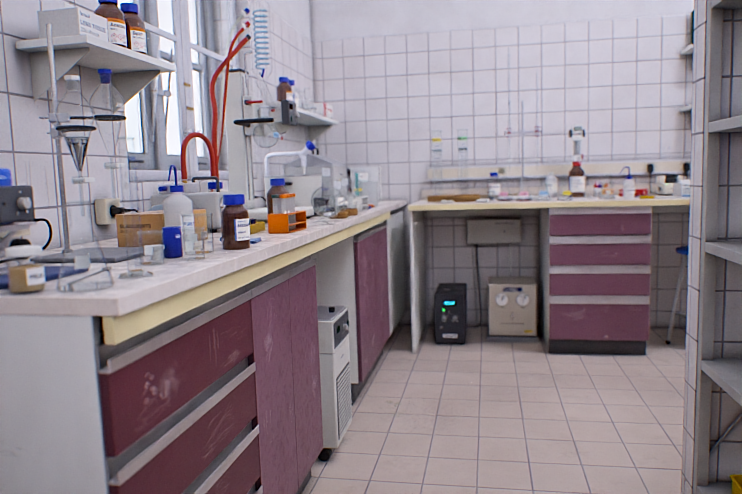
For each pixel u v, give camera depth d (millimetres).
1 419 1001
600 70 4007
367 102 4315
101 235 1944
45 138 1698
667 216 4036
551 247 3499
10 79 1572
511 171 4144
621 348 3551
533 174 4119
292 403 1852
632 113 4002
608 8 3961
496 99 4152
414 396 2995
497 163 4199
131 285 1039
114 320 942
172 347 1151
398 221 4106
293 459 1855
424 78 4223
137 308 984
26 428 993
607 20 3966
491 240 4145
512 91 4127
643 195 3732
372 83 4293
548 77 4073
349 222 2509
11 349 981
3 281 1049
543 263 3872
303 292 1975
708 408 1758
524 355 3606
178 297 1140
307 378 2009
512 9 4072
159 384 1104
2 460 1010
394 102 4280
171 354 1147
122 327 963
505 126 4161
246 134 2540
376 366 3491
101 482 979
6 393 993
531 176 4124
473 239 4166
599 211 3424
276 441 1709
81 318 950
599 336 3508
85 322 949
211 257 1392
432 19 4175
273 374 1691
